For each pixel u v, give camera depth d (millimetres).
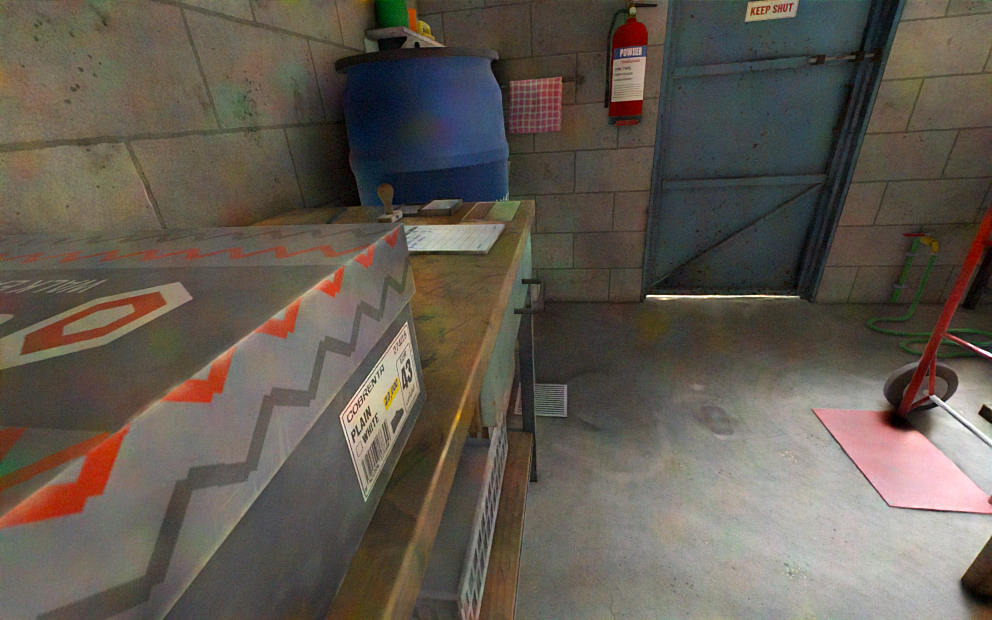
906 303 2132
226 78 843
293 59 1048
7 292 179
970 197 1882
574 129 2017
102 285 179
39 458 83
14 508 72
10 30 516
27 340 133
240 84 879
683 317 2166
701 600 948
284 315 142
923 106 1763
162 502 98
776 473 1247
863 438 1338
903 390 1394
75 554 81
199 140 783
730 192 2123
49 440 88
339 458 185
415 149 1056
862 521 1092
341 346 179
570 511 1179
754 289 2294
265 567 138
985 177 1840
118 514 88
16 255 239
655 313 2227
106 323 141
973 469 1212
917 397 1396
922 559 996
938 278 2055
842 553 1021
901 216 1960
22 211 529
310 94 1119
